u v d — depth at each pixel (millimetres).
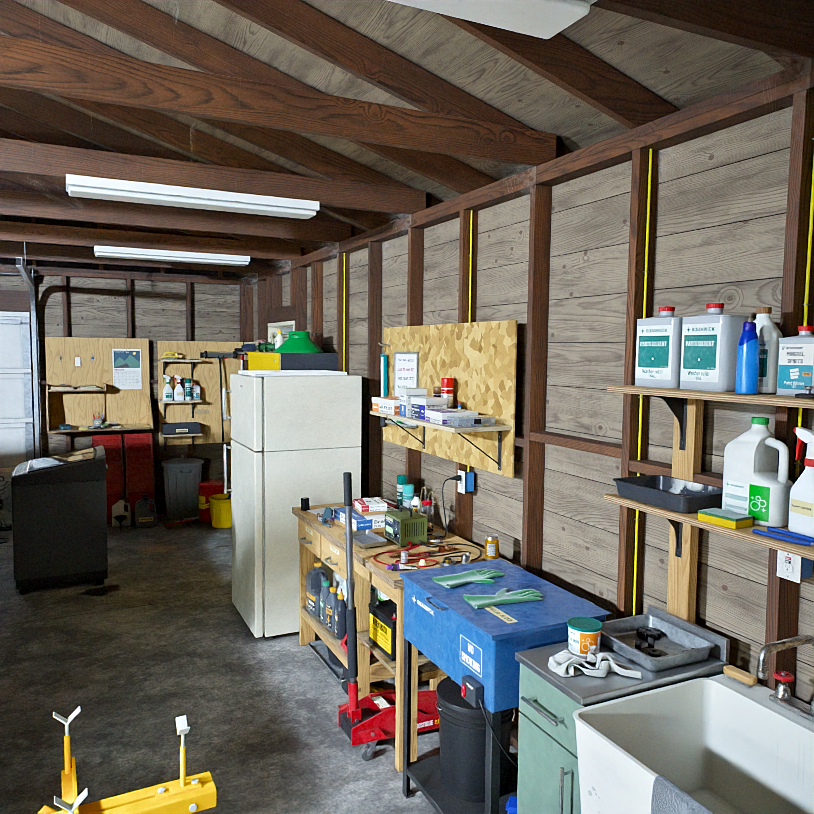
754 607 2210
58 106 4438
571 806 2023
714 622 2348
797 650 2085
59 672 3989
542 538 3181
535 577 2830
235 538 4829
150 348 7684
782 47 1850
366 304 4989
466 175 3647
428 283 4129
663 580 2543
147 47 3352
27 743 3284
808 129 1945
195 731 3385
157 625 4660
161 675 3955
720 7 1747
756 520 1940
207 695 3732
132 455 7506
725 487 2028
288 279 6718
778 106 2063
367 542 3511
